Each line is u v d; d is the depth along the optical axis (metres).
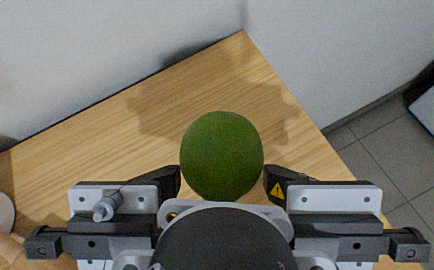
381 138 1.142
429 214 1.011
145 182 0.132
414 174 1.070
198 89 0.314
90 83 0.317
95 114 0.323
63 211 0.283
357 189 0.122
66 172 0.300
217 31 0.343
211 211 0.094
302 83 0.613
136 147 0.298
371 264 0.130
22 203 0.293
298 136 0.275
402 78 1.023
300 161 0.266
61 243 0.121
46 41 0.249
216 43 0.336
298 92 0.648
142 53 0.316
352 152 1.138
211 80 0.316
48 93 0.301
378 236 0.116
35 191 0.296
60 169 0.302
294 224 0.118
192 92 0.314
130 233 0.121
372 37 0.579
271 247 0.080
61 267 0.228
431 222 1.000
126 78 0.338
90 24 0.255
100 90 0.335
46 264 0.227
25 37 0.237
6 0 0.207
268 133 0.281
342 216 0.123
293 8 0.374
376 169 1.098
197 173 0.172
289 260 0.082
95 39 0.271
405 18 0.576
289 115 0.285
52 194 0.292
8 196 0.299
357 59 0.646
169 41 0.319
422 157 1.089
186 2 0.284
